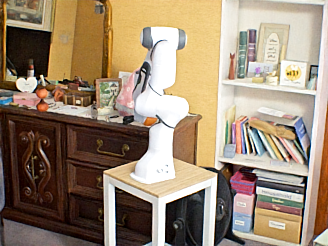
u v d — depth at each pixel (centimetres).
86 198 355.5
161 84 267.9
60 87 382.0
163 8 352.3
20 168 376.3
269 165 351.0
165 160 276.3
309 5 339.0
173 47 268.0
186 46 352.3
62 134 353.0
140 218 345.5
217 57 345.4
